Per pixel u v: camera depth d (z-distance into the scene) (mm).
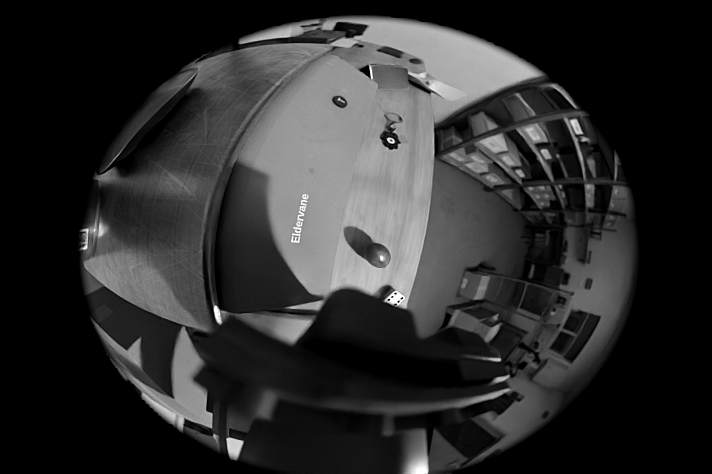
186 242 61
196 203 60
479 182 1431
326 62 65
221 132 53
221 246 85
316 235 134
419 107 193
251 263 98
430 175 218
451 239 1385
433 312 1479
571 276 1335
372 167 190
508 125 426
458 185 1331
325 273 150
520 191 1631
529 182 910
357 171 186
